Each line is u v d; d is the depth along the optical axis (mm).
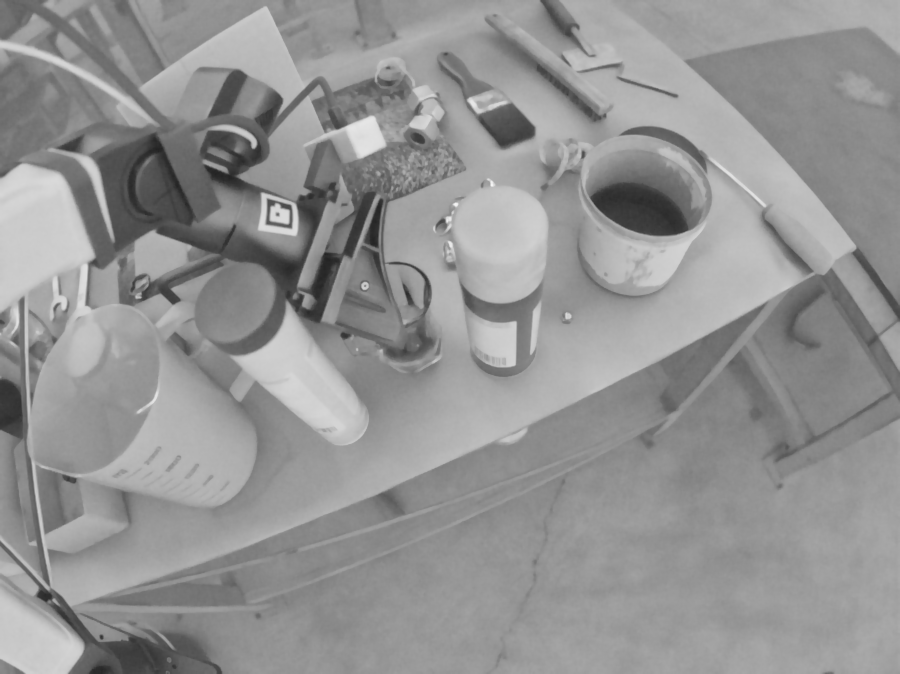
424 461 483
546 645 1109
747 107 897
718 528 1169
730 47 1927
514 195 348
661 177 503
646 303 525
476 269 345
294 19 1834
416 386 515
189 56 372
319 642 1160
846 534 1096
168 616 1207
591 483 1261
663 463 1258
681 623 1085
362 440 498
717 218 560
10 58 1551
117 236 251
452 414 500
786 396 1107
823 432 1052
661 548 1171
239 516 477
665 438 1278
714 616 1078
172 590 803
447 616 1164
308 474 489
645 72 678
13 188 193
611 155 490
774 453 1218
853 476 1157
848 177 805
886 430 1189
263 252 355
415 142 637
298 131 474
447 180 620
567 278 547
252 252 352
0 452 445
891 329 695
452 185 615
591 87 624
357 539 1088
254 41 397
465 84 675
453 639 1139
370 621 1175
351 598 1203
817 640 993
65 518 486
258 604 1106
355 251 359
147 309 480
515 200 346
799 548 1108
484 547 1226
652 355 501
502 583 1185
